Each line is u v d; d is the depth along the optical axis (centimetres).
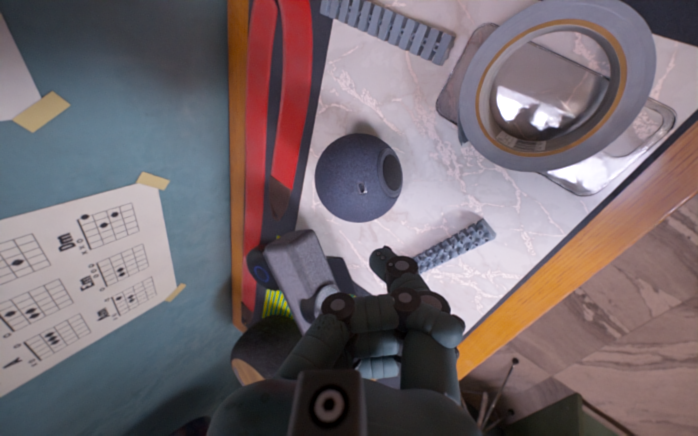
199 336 78.8
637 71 16.2
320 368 11.5
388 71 29.3
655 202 22.9
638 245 88.7
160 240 50.1
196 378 91.3
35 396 46.3
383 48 28.6
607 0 15.7
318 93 35.3
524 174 26.5
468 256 33.4
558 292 30.1
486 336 37.8
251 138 45.7
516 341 127.9
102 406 61.2
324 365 11.7
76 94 30.6
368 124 33.1
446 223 33.1
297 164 42.6
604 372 112.0
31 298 37.8
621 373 108.6
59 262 38.3
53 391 48.7
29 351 41.4
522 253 29.8
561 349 117.7
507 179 27.5
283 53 35.5
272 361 54.0
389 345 14.7
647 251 88.2
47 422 51.2
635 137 21.4
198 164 48.3
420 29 24.1
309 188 43.1
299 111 38.0
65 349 46.1
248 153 47.7
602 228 25.6
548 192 26.1
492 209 29.5
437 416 8.0
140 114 36.8
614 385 112.1
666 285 89.2
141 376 66.8
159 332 63.6
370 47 29.2
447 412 8.2
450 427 7.8
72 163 33.6
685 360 95.2
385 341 14.7
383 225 38.4
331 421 5.3
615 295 98.2
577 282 28.7
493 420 158.0
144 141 39.0
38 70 27.4
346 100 33.3
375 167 26.6
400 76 28.8
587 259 27.3
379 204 28.0
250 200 53.5
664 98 19.8
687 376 96.9
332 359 12.1
